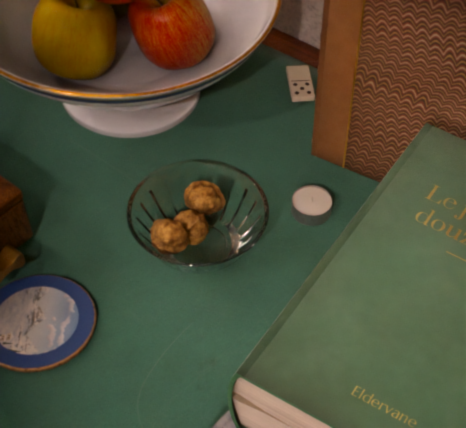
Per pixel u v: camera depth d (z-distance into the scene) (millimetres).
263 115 931
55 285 778
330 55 797
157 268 807
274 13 826
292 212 854
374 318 536
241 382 517
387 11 736
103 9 812
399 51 762
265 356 513
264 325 783
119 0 809
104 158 876
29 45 860
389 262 562
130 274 800
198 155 890
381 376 513
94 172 864
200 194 796
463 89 763
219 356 761
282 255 829
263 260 824
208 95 940
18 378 729
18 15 871
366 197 880
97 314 772
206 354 760
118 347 755
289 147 909
